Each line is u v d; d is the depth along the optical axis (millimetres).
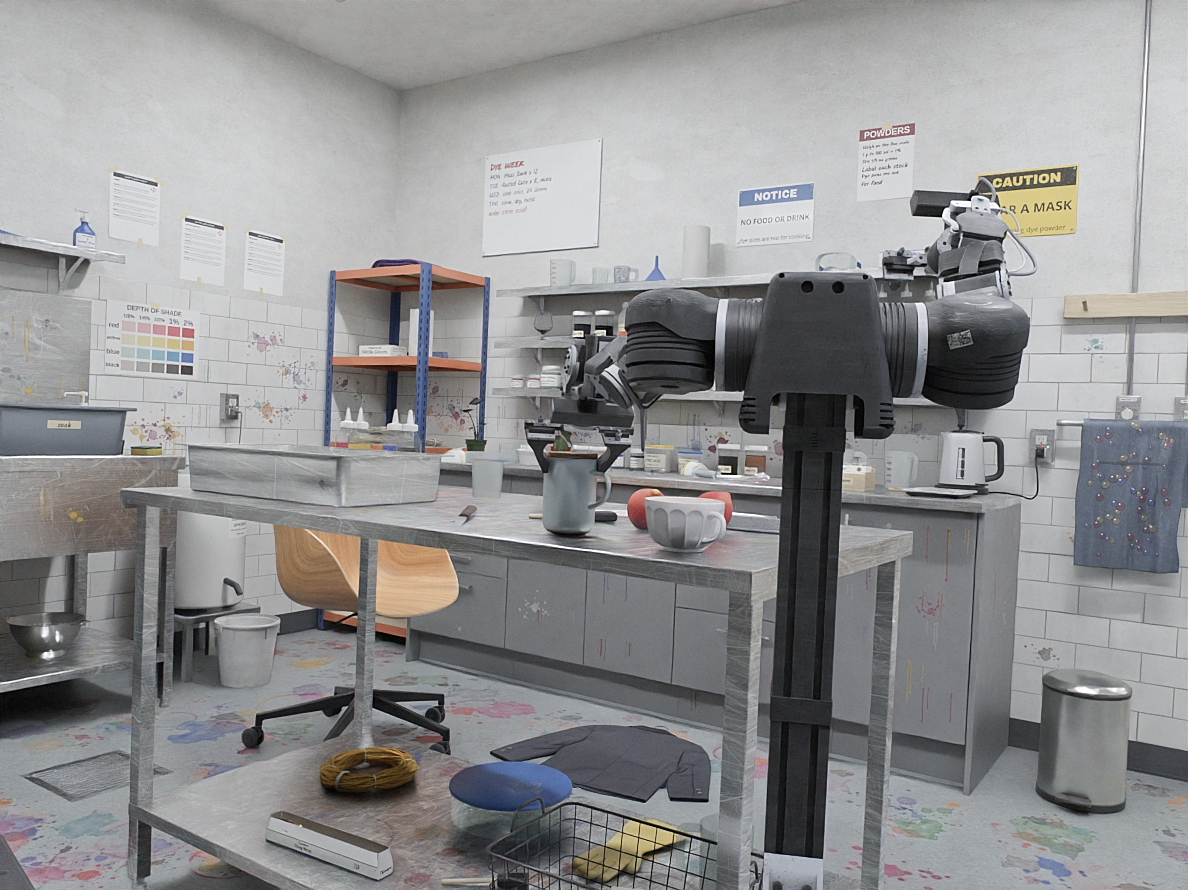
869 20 3680
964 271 1176
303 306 4635
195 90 4101
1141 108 3143
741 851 1278
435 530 1544
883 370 930
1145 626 3149
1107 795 2785
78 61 3682
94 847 2301
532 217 4582
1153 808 2842
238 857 1878
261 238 4416
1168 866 2447
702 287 4023
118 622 3926
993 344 912
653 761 3020
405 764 2297
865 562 1618
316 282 4693
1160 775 3120
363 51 4562
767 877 973
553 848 1966
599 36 4273
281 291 4522
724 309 979
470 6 4017
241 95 4290
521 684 3925
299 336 4618
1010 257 3393
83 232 3585
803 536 973
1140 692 3156
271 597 4556
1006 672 3288
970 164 3470
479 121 4785
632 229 4279
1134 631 3167
